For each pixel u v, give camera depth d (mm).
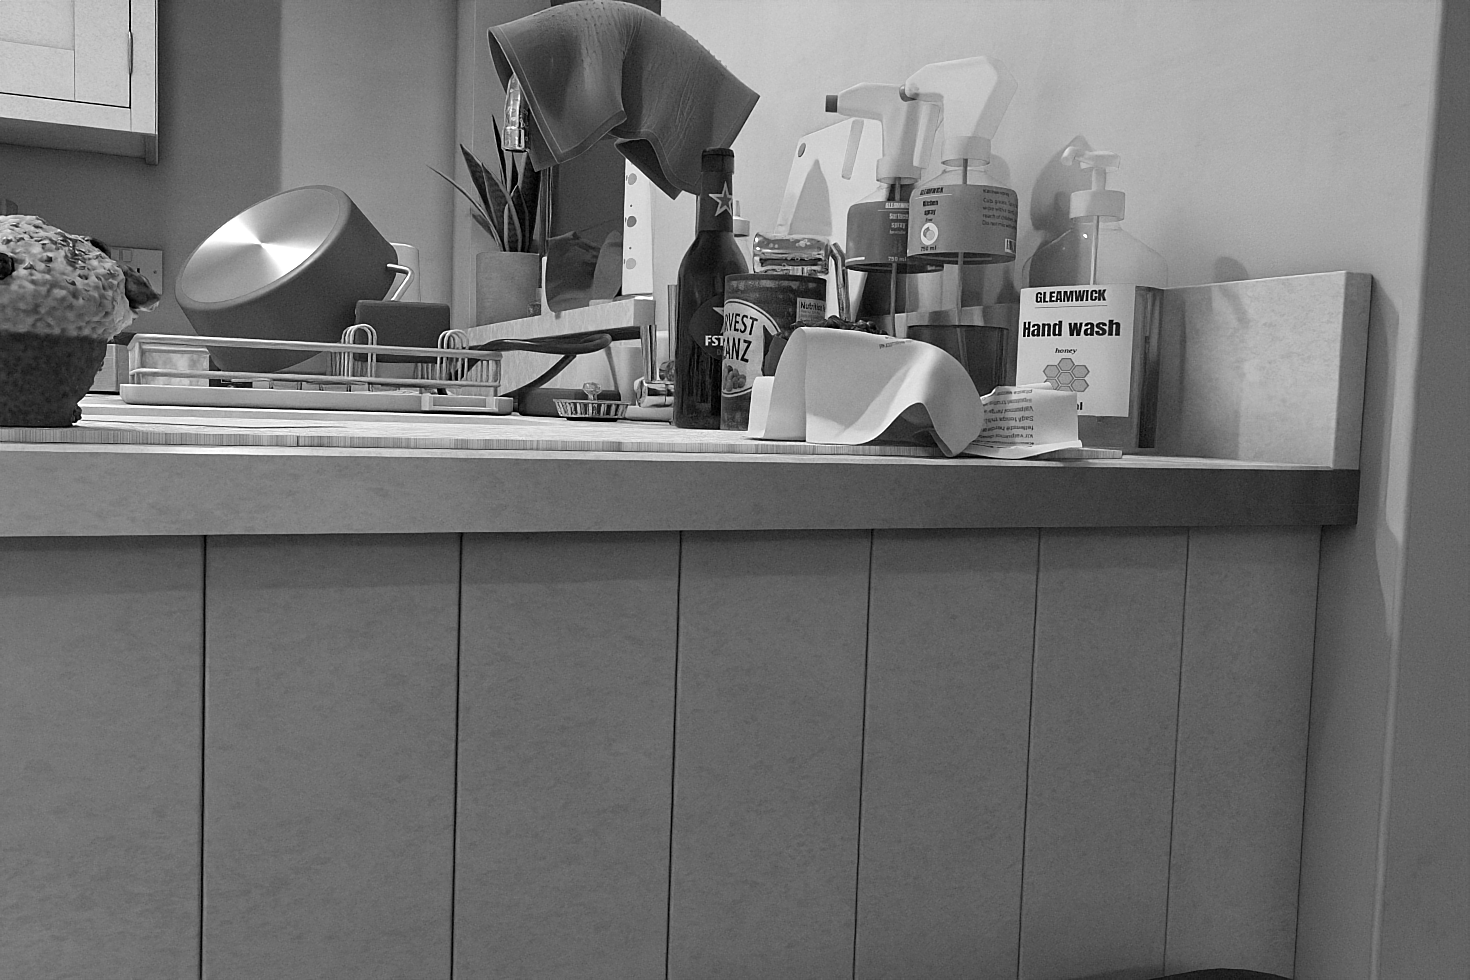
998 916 625
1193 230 781
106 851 461
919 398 578
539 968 531
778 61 1308
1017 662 618
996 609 611
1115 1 846
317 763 489
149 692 463
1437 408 651
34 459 424
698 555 546
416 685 501
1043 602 622
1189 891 674
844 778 584
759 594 559
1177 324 765
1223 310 732
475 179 2495
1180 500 624
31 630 446
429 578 500
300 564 481
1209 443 741
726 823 561
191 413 1245
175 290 1464
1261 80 734
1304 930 704
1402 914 669
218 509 448
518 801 522
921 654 595
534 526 494
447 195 2762
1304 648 694
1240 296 721
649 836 547
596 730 533
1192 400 754
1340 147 685
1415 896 672
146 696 463
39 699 449
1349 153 680
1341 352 660
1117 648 642
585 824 534
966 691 607
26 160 2441
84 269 458
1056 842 636
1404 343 649
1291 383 688
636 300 1620
